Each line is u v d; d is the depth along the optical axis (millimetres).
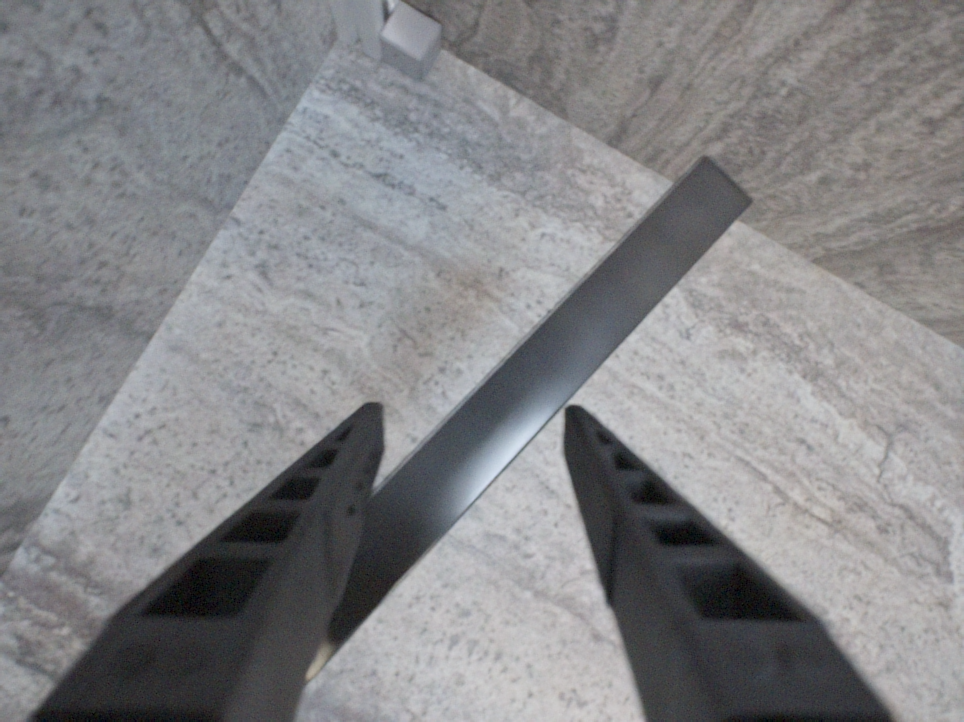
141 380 337
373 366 352
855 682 61
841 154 284
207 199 317
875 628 373
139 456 334
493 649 347
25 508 308
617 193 377
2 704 318
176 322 342
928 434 387
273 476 341
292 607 79
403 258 359
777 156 307
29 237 214
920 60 220
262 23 281
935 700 373
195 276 345
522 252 367
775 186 332
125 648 63
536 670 348
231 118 298
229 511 337
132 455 334
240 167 332
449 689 342
